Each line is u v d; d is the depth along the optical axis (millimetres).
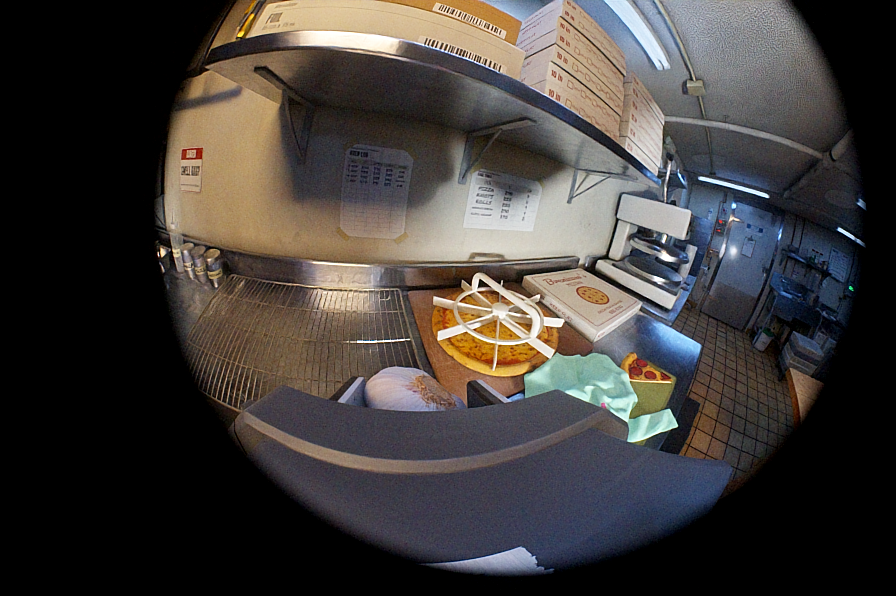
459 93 279
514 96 264
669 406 239
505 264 755
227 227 193
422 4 166
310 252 407
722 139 1000
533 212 813
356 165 442
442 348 381
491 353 395
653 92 971
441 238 637
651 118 549
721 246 2187
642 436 180
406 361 324
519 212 776
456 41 213
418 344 383
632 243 1027
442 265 624
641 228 1525
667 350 449
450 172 598
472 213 673
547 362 375
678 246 2503
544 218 856
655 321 627
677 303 834
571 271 929
